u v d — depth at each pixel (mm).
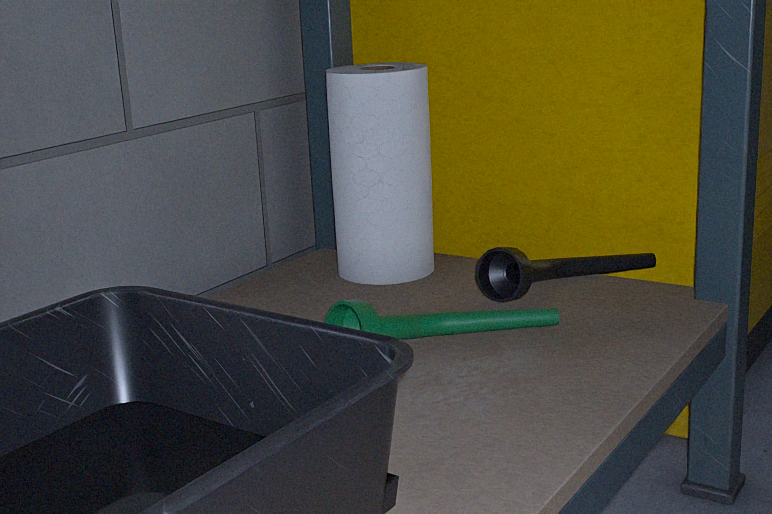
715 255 991
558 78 1161
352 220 1099
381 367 643
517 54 1181
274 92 1222
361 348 651
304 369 682
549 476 687
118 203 1035
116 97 1017
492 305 1026
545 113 1181
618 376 842
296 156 1272
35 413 724
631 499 1069
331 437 567
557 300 1031
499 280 1046
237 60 1160
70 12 958
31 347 721
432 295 1066
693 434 1054
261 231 1232
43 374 729
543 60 1165
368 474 611
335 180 1109
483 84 1215
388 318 907
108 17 996
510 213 1242
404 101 1060
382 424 611
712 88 951
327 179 1231
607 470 749
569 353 895
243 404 721
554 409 787
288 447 534
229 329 718
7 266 931
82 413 757
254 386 712
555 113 1174
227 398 730
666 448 1174
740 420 1056
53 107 954
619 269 1109
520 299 1040
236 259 1199
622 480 781
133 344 777
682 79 1084
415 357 903
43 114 945
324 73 1192
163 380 767
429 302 1045
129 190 1045
